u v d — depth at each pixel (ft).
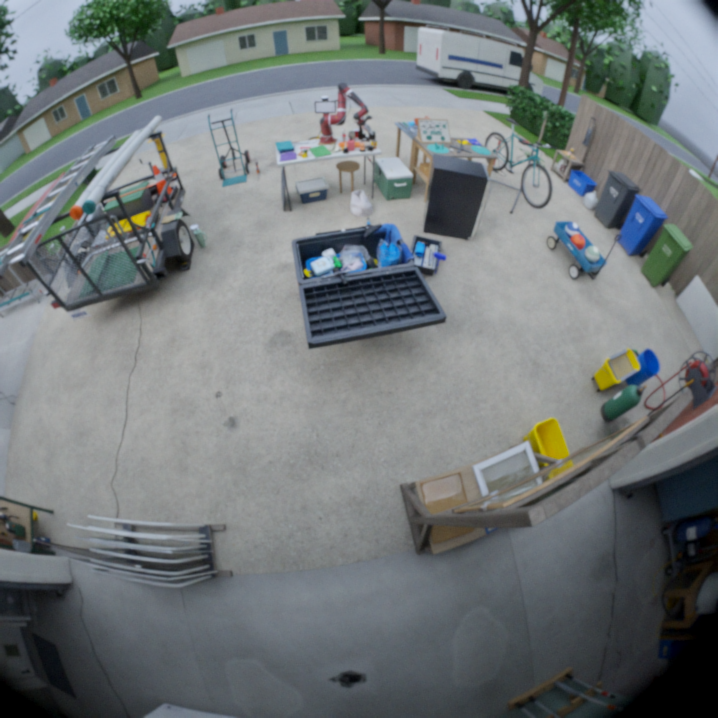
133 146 7.964
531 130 19.197
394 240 8.901
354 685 3.322
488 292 9.559
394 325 6.597
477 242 11.030
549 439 6.274
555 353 8.024
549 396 7.257
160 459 6.896
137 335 9.307
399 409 7.529
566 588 3.970
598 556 4.212
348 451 6.989
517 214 12.186
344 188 13.519
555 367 7.753
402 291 7.625
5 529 3.962
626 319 8.470
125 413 7.659
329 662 3.803
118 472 6.590
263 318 9.419
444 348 8.460
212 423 7.515
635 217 9.421
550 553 4.730
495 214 12.143
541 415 6.974
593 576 3.894
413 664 3.585
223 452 7.055
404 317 7.021
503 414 7.154
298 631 4.361
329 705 2.910
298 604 4.804
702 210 5.946
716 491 2.106
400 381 7.977
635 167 9.606
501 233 11.355
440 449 6.827
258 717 2.521
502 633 3.686
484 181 8.873
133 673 2.807
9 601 2.413
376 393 7.827
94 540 3.977
